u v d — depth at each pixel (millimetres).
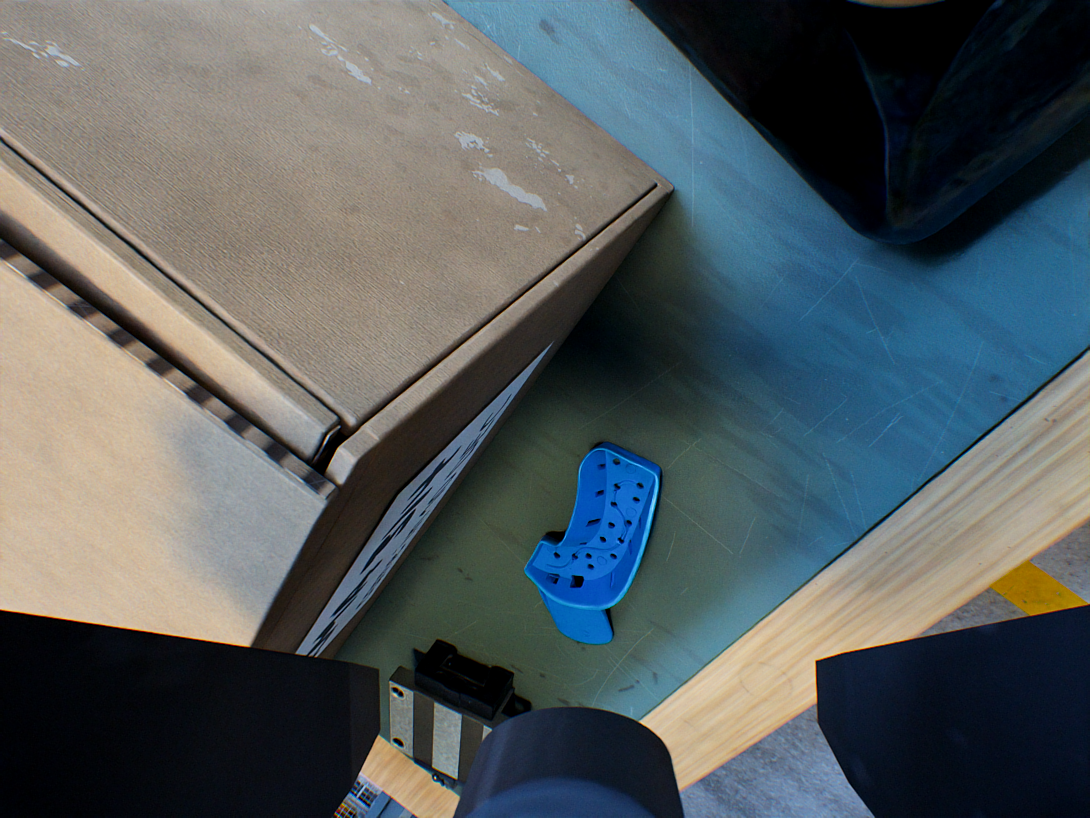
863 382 218
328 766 105
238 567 115
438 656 353
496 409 204
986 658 77
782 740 1536
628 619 303
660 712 327
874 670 99
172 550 119
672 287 228
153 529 118
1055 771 68
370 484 118
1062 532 218
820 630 271
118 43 129
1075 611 65
